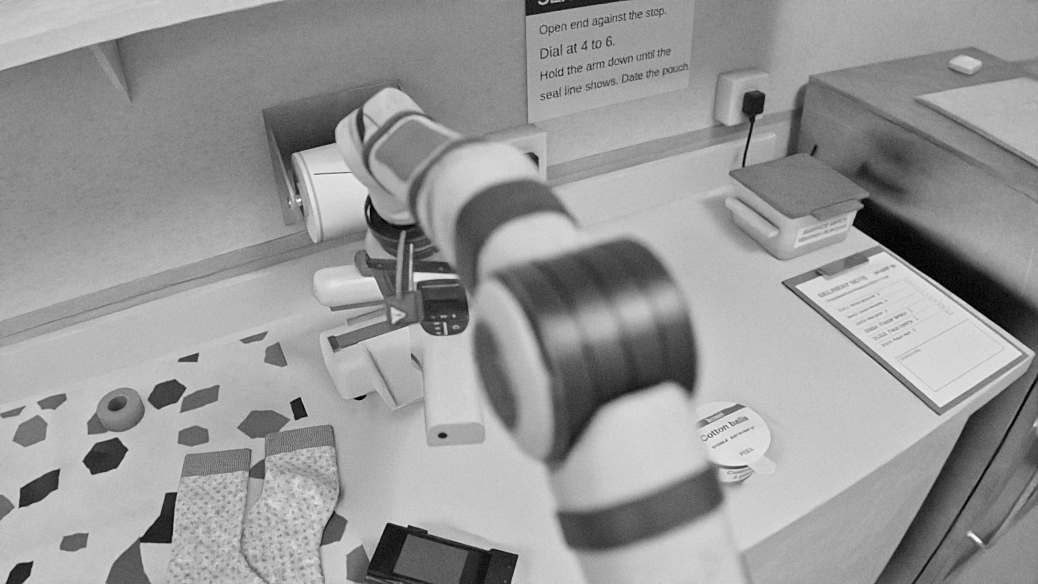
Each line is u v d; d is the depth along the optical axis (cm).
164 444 82.6
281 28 84.2
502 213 28.2
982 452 110.3
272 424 85.7
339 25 87.4
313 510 74.1
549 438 23.3
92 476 78.1
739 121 122.3
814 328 97.9
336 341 87.3
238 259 97.2
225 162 89.7
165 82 80.8
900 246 117.8
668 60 113.2
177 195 88.8
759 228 109.6
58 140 77.7
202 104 84.4
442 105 100.0
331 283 80.8
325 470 78.9
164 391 89.9
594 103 111.1
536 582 68.2
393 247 55.2
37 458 79.8
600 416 22.8
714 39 115.8
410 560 65.5
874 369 90.7
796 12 120.9
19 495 75.0
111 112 79.3
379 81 93.9
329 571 69.2
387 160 40.4
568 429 22.9
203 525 72.2
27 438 82.5
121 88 70.8
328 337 87.9
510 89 103.6
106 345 91.0
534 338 23.0
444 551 66.7
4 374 85.3
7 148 74.9
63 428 84.0
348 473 79.7
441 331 64.6
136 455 81.1
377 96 47.5
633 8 105.1
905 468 99.5
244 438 83.8
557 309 23.1
